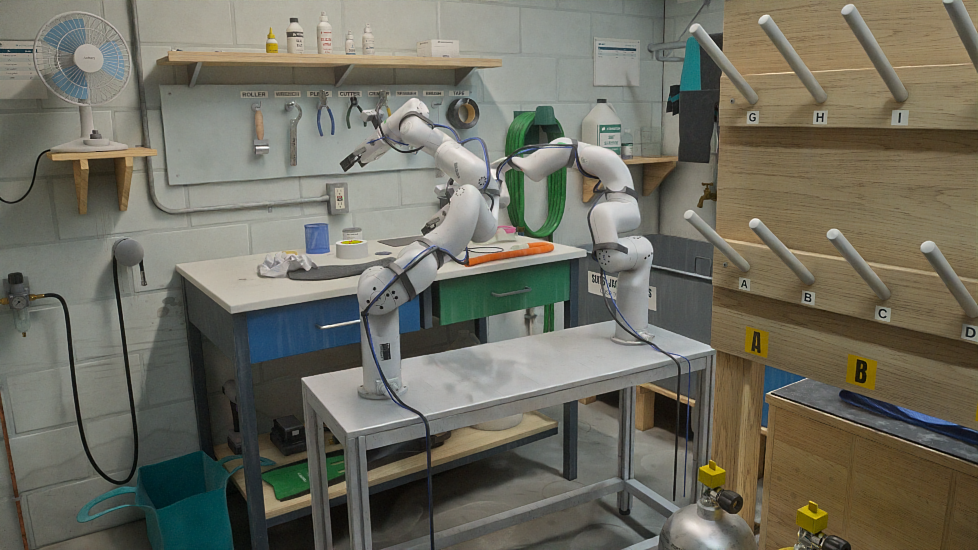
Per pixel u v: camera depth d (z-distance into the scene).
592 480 2.809
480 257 2.401
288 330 2.078
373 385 1.793
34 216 2.245
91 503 2.215
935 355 1.094
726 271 1.373
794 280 1.255
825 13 1.168
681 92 3.139
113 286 2.407
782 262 1.271
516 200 3.165
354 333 2.197
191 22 2.413
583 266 3.379
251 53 2.346
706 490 1.349
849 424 1.395
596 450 3.058
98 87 2.096
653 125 3.694
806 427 1.475
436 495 2.719
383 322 1.767
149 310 2.482
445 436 2.614
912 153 1.084
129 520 2.550
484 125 3.126
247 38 2.524
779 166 1.276
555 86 3.309
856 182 1.163
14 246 2.228
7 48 2.131
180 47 2.406
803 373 1.288
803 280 1.219
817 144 1.210
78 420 2.355
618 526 2.491
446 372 1.961
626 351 2.104
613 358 2.047
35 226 2.251
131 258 2.341
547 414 3.434
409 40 2.869
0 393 2.252
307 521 2.554
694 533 1.326
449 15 2.949
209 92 2.465
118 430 2.485
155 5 2.343
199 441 2.615
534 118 3.106
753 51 1.288
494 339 3.335
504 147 3.202
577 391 1.893
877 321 1.141
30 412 2.321
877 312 1.139
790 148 1.253
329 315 2.142
